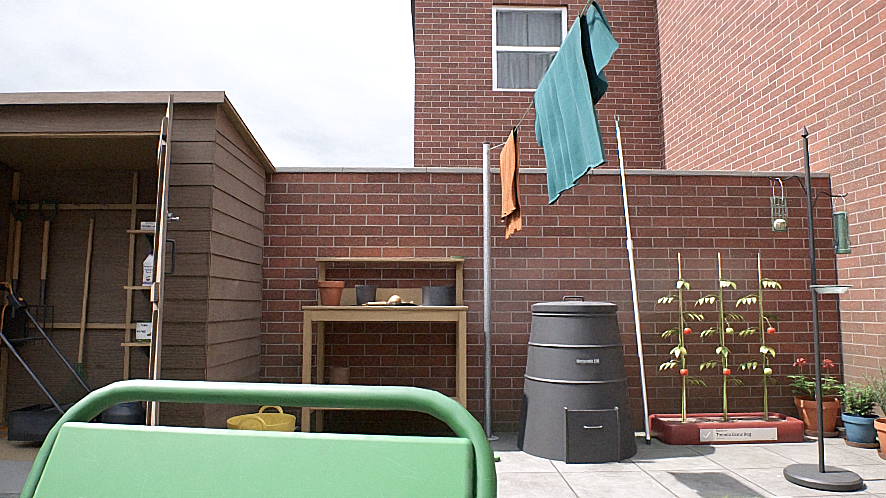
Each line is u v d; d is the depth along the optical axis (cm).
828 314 389.3
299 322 381.6
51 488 48.6
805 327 388.1
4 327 363.1
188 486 47.5
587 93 142.4
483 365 381.4
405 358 380.8
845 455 308.9
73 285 374.3
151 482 48.0
